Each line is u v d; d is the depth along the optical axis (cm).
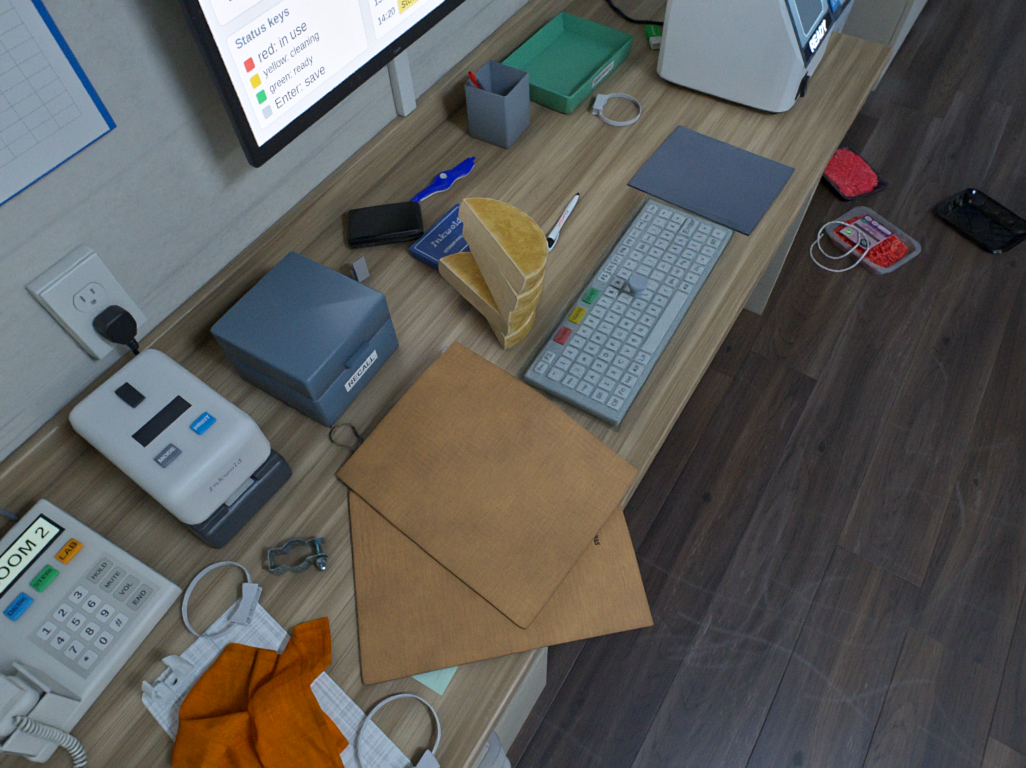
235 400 86.1
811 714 132.2
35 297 70.3
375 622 70.0
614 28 129.3
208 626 70.9
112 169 71.9
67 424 78.8
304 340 78.0
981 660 136.5
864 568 147.3
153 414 70.3
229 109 70.0
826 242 199.8
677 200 102.8
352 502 77.4
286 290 82.3
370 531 75.4
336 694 66.7
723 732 131.0
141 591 70.5
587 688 136.1
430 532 74.4
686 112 114.7
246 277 92.6
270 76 71.9
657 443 80.8
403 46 87.5
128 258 78.2
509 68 107.6
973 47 250.3
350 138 100.8
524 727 132.6
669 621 142.6
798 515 154.3
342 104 96.3
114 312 74.9
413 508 75.7
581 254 97.8
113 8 64.9
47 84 61.6
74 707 64.8
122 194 74.1
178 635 70.5
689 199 102.8
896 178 213.6
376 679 67.1
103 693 67.6
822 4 108.4
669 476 160.7
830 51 122.9
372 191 106.6
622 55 120.9
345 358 79.5
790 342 180.6
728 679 136.1
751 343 180.9
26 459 76.2
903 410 168.2
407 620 69.9
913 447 162.6
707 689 135.2
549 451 77.2
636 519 155.1
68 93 63.4
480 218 81.6
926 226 201.9
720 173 105.7
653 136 111.6
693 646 139.8
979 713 131.3
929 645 138.3
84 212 71.4
